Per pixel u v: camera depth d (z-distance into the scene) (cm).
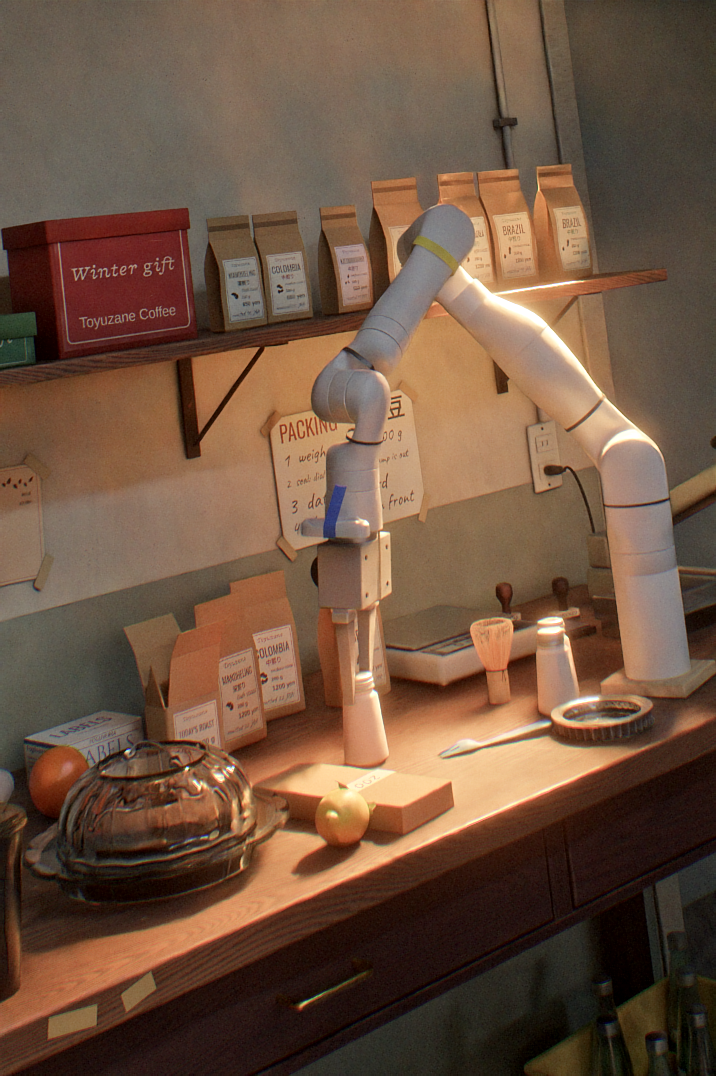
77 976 162.5
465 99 309.4
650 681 232.6
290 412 273.7
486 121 312.0
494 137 312.7
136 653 222.8
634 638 234.4
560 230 287.5
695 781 219.3
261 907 173.7
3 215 246.2
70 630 243.1
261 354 271.8
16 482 240.8
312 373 277.7
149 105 265.2
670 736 213.4
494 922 194.6
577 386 241.2
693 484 273.7
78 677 242.9
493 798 198.0
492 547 297.1
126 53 263.9
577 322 319.5
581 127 332.7
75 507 246.6
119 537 250.5
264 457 269.2
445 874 191.1
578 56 335.2
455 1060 275.5
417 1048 271.1
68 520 245.6
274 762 222.6
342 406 218.8
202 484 261.0
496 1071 280.5
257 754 227.1
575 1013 293.3
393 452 285.6
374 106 295.0
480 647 237.5
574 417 242.5
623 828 209.8
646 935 294.6
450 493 292.9
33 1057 154.3
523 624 261.0
